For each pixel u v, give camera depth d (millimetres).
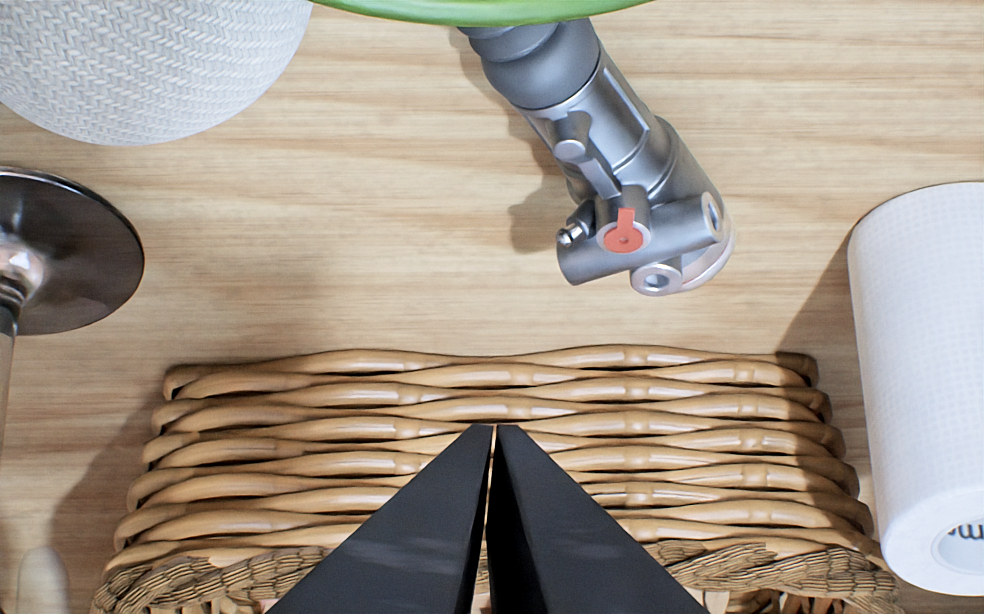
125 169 507
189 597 514
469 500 168
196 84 398
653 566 161
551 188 514
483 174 510
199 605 608
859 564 519
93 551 632
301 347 559
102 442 590
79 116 401
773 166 509
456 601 156
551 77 454
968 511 476
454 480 171
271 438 544
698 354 560
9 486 606
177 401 555
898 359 495
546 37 449
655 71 484
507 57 450
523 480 171
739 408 546
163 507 532
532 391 552
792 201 518
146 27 387
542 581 158
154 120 403
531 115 464
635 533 518
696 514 524
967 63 483
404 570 159
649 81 487
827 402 555
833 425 589
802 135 501
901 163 509
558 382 555
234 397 555
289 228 523
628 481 533
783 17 472
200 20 390
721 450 539
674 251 480
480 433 178
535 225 524
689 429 543
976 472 471
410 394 550
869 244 516
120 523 536
